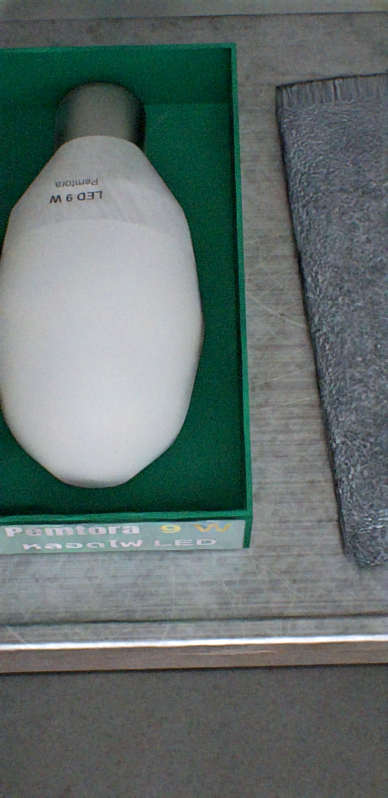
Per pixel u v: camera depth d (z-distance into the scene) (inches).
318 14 23.62
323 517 21.70
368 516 21.32
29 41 23.50
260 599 21.42
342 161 22.52
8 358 20.33
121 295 20.04
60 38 23.52
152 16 23.66
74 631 20.83
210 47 21.90
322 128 22.66
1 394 20.58
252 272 22.59
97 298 19.99
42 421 20.02
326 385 21.73
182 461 21.84
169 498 21.71
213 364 22.19
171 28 23.55
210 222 22.72
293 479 21.83
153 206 20.82
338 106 22.74
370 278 22.08
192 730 65.00
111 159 21.13
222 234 22.67
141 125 21.97
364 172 22.47
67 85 22.67
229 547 21.46
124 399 19.86
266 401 22.11
